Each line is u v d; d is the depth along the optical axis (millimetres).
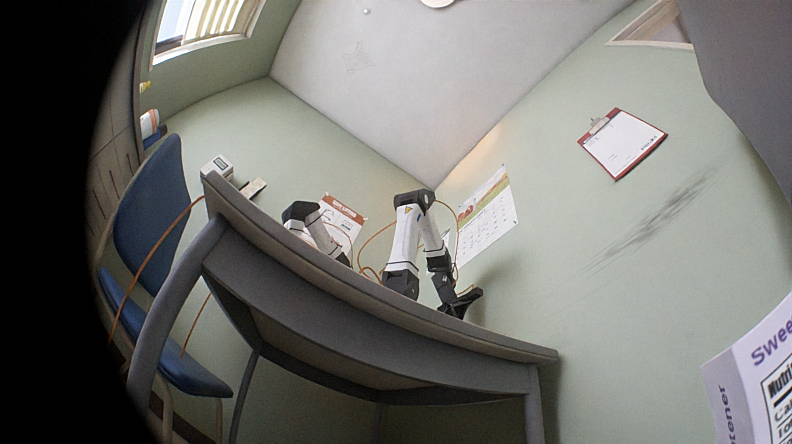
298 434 446
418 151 2188
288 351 570
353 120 1943
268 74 1456
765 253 181
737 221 259
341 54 1523
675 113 502
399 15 1372
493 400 409
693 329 255
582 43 1503
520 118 1586
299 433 453
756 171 236
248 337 370
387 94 1819
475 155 1949
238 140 981
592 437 265
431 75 1740
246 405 359
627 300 406
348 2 1209
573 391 369
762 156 143
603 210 596
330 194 1452
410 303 286
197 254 120
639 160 553
